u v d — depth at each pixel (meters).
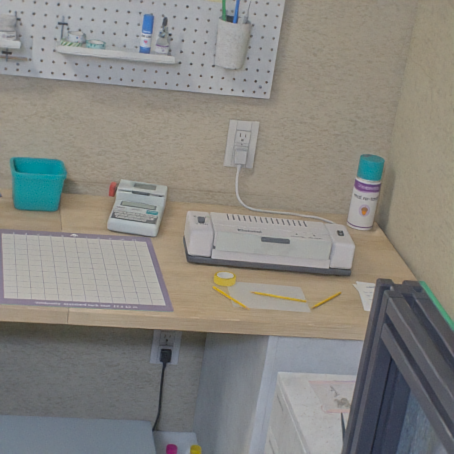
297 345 2.358
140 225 2.585
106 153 2.768
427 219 2.592
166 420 3.067
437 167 2.556
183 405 3.058
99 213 2.686
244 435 2.490
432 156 2.590
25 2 2.585
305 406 2.214
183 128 2.774
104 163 2.777
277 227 2.541
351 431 1.124
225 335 2.748
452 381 0.914
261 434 2.425
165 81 2.699
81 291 2.300
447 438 0.892
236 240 2.475
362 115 2.829
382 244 2.751
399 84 2.813
